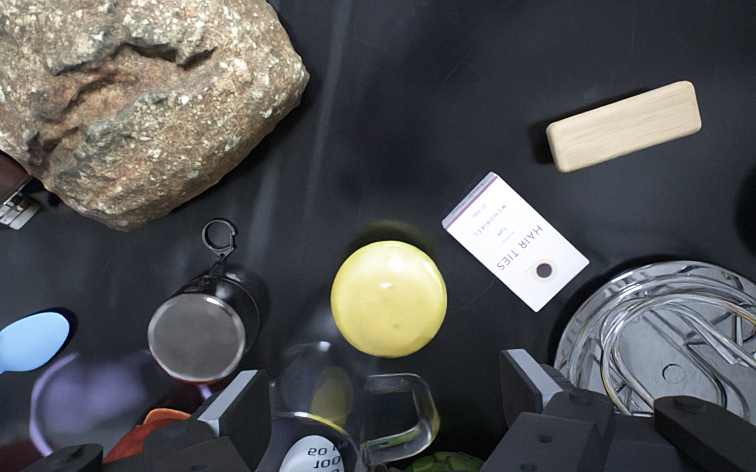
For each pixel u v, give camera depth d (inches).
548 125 12.67
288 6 12.24
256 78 10.37
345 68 12.49
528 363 5.18
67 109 9.64
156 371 14.11
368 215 13.18
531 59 12.37
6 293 13.73
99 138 9.42
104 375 14.15
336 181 13.02
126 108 9.58
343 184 13.03
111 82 9.55
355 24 12.29
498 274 12.66
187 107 9.77
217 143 10.48
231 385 5.26
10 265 13.59
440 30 12.28
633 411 11.94
